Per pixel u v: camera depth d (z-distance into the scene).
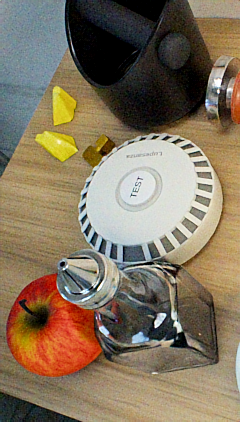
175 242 0.353
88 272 0.228
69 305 0.327
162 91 0.396
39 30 0.616
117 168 0.386
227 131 0.426
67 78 0.505
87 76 0.403
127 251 0.360
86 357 0.339
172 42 0.356
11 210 0.452
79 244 0.417
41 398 0.369
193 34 0.392
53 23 0.594
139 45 0.376
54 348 0.319
